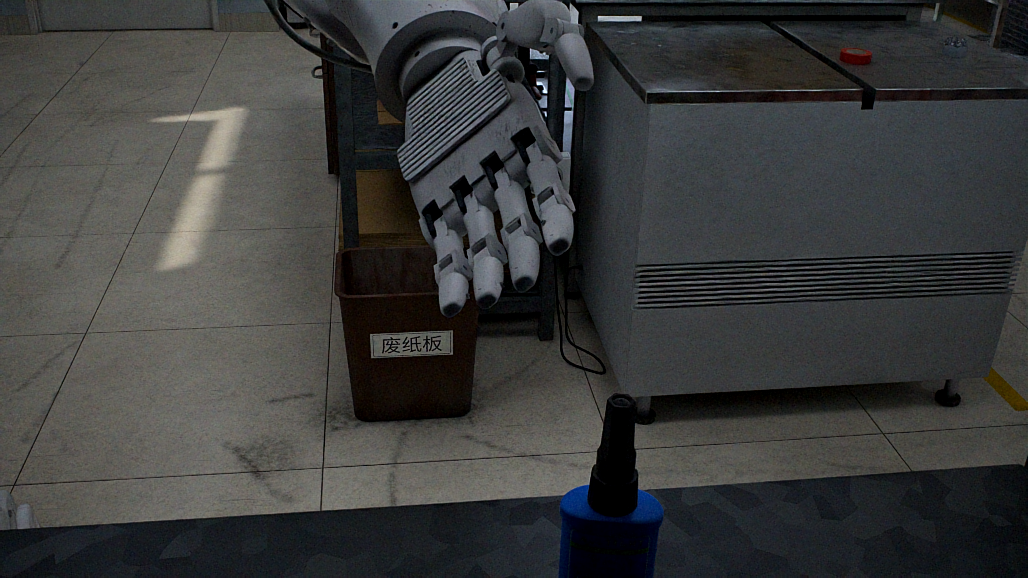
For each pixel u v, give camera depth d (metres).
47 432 2.127
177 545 0.448
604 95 2.207
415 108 0.542
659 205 1.937
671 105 1.847
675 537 0.460
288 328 2.540
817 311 2.097
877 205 1.999
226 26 5.247
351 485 1.997
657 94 1.833
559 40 0.461
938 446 2.155
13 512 1.267
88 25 5.211
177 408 2.218
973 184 2.005
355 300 2.026
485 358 2.434
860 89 1.880
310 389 2.297
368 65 0.657
